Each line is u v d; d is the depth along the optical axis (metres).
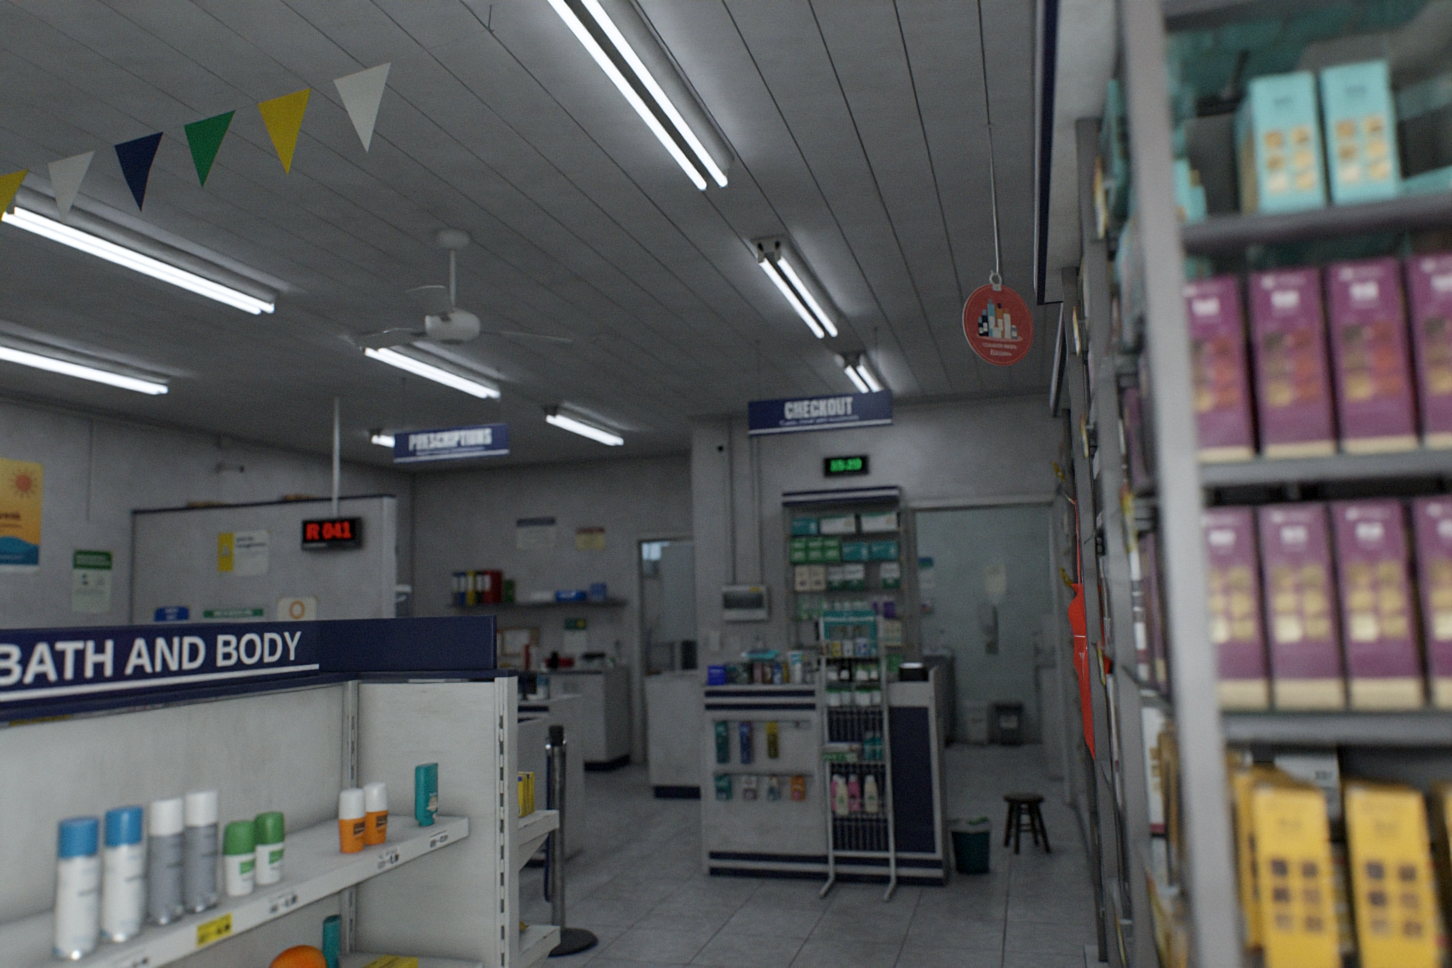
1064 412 3.852
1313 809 0.845
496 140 3.195
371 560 6.606
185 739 1.694
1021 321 3.171
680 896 5.075
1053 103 1.464
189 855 1.411
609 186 3.568
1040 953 4.108
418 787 1.932
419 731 2.070
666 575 7.907
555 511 10.010
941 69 2.848
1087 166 1.504
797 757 5.376
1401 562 0.891
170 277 4.114
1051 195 1.801
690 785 7.656
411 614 10.346
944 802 5.408
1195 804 0.806
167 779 1.654
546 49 2.687
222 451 8.028
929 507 7.338
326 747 2.028
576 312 5.060
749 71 2.828
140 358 5.686
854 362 6.033
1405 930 0.821
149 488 7.335
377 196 3.593
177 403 6.883
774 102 3.011
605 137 3.197
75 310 4.787
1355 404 0.868
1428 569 0.884
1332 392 0.892
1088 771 3.704
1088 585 2.118
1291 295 0.891
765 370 6.431
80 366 5.585
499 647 10.023
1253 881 0.933
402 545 10.268
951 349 6.035
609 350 5.820
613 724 9.210
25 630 1.440
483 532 10.214
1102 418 1.463
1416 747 1.598
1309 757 1.715
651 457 9.778
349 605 6.619
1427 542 0.886
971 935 4.354
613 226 3.941
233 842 1.485
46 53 2.635
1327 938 0.833
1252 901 0.931
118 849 1.295
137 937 1.299
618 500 9.831
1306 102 0.939
